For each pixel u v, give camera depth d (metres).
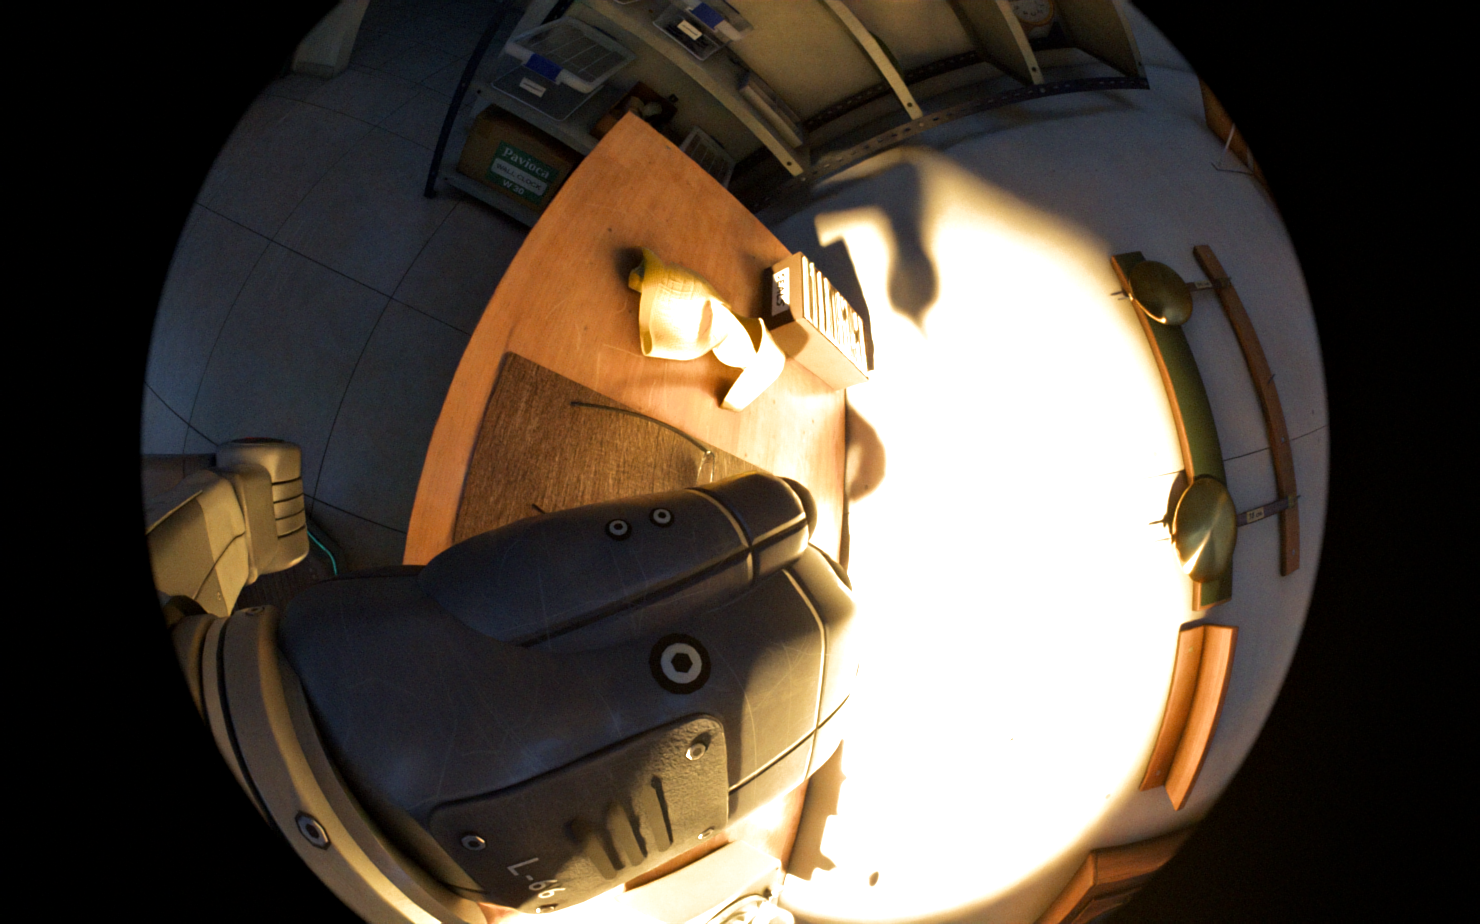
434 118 0.671
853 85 0.708
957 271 0.517
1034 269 0.413
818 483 0.494
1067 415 0.347
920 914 0.165
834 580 0.065
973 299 0.486
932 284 0.548
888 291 0.612
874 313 0.621
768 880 0.210
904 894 0.208
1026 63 0.270
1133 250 0.273
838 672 0.060
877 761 0.362
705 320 0.341
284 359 0.418
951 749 0.308
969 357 0.472
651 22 0.401
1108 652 0.222
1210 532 0.138
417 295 0.754
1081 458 0.322
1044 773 0.205
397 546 0.670
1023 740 0.250
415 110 0.591
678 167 0.374
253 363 0.322
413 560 0.156
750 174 1.110
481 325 0.205
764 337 0.342
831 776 0.391
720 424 0.368
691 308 0.307
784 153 0.700
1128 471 0.268
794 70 0.695
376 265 0.635
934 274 0.550
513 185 0.811
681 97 0.818
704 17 0.380
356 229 0.554
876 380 0.579
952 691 0.344
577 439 0.253
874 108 0.769
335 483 0.551
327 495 0.528
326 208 0.439
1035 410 0.382
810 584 0.060
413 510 0.161
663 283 0.300
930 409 0.496
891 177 0.689
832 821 0.351
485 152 0.668
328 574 0.390
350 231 0.538
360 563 0.576
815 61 0.652
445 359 0.830
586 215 0.274
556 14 0.441
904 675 0.396
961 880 0.176
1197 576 0.142
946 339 0.507
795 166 0.732
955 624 0.378
